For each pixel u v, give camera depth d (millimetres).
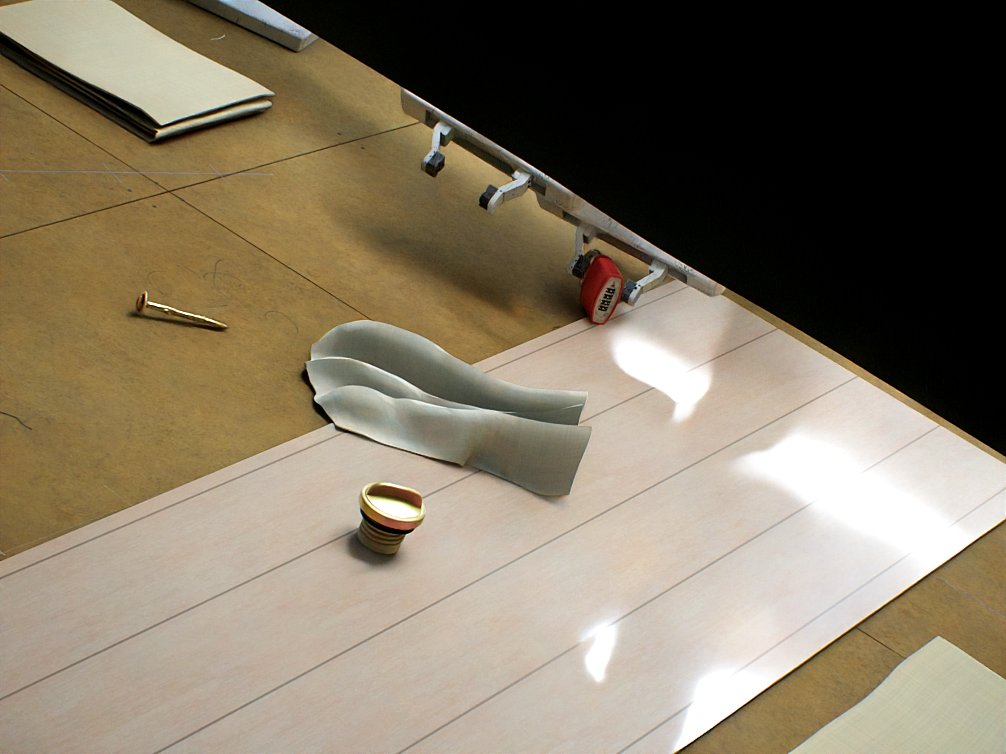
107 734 1891
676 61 679
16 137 2636
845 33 639
